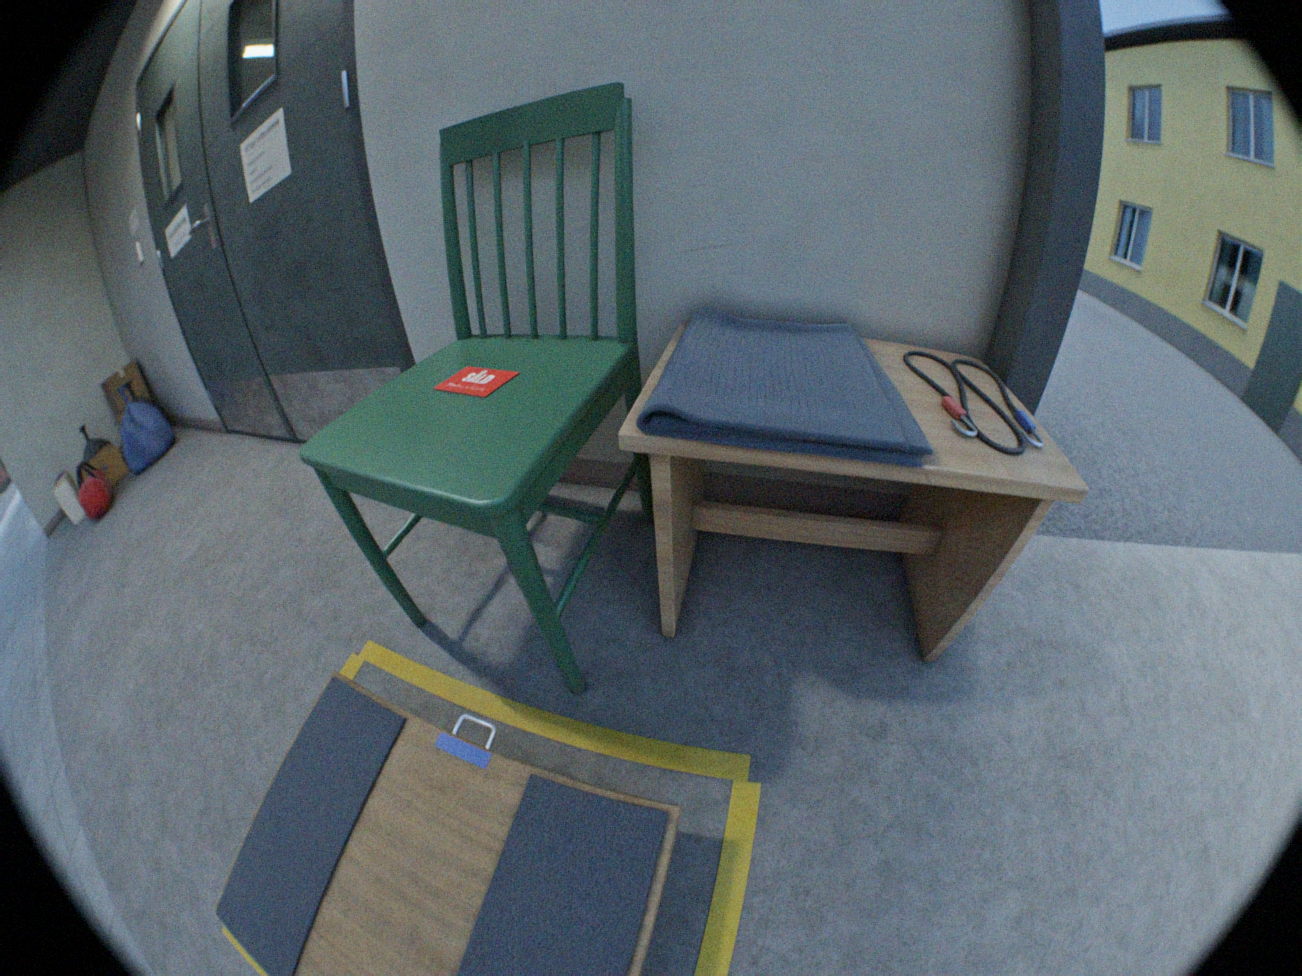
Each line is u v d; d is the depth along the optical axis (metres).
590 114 0.489
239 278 0.896
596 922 0.287
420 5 0.396
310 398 1.173
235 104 0.497
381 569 0.633
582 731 0.594
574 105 0.485
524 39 0.460
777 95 0.475
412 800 0.386
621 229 0.570
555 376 0.576
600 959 0.249
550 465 0.482
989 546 0.497
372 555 0.610
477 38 0.457
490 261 0.758
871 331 0.685
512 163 0.622
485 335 0.745
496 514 0.375
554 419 0.479
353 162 0.638
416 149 0.613
